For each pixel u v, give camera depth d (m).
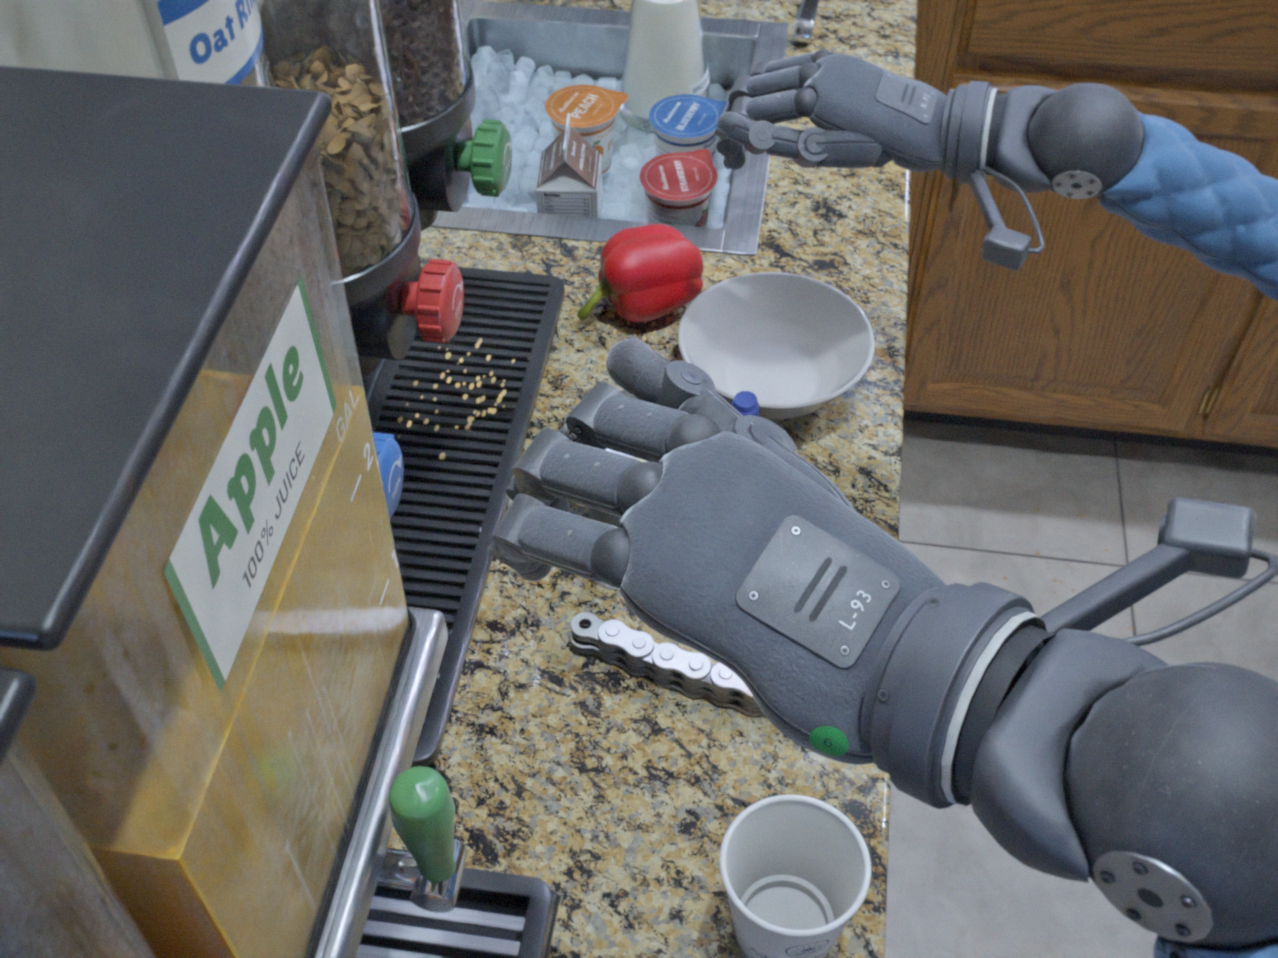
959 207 1.872
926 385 2.129
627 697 0.913
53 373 0.330
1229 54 1.649
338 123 0.777
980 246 1.922
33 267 0.356
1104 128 0.858
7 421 0.320
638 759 0.883
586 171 1.247
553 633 0.947
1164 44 1.652
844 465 1.045
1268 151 1.741
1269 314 1.930
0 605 0.286
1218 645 2.025
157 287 0.350
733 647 0.407
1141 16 1.630
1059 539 2.157
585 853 0.841
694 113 1.306
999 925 1.752
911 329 2.054
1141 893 0.345
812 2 1.433
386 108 0.788
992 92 0.892
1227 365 2.036
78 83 0.410
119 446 0.315
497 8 1.468
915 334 2.055
